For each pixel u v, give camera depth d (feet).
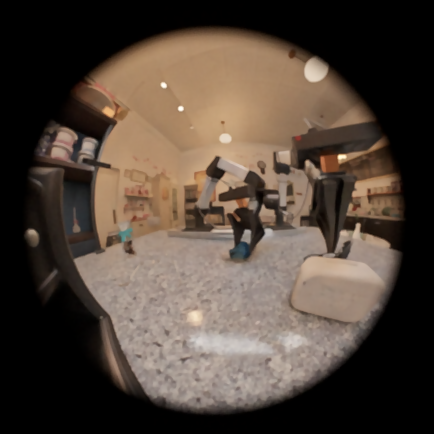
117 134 2.014
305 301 0.171
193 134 6.992
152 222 5.642
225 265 0.838
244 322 0.240
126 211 4.427
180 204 11.565
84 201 0.729
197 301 0.409
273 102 2.072
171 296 0.421
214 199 10.523
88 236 0.607
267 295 0.382
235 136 7.502
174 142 7.777
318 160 0.249
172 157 9.231
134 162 4.340
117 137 2.129
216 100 2.871
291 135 4.732
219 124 5.676
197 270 0.765
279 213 1.507
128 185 4.338
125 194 3.930
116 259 0.657
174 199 10.816
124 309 0.190
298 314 0.165
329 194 0.181
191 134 6.931
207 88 1.828
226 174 9.964
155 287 0.468
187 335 0.177
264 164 8.633
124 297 0.267
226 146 9.319
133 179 4.669
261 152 8.504
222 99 2.765
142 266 0.694
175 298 0.410
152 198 6.856
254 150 8.736
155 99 1.794
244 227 1.077
